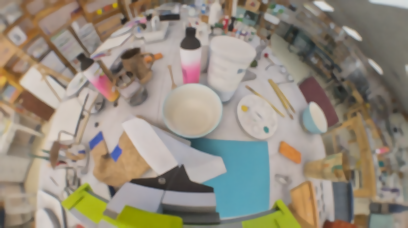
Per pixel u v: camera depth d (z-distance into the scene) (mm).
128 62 244
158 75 372
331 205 178
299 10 2194
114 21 1258
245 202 213
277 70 507
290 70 1959
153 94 330
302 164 272
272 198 219
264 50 612
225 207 205
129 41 514
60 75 653
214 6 519
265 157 276
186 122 289
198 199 56
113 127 258
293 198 161
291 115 352
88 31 961
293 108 374
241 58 174
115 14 1266
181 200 54
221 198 216
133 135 195
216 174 243
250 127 304
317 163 214
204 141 281
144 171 209
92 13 785
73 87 293
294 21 2739
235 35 583
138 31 530
